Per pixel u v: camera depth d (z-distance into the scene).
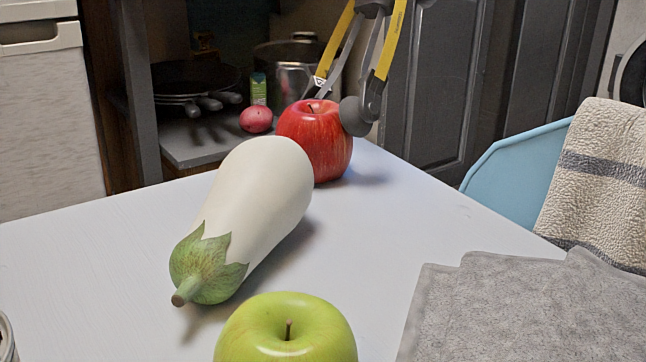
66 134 1.101
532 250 0.477
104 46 1.682
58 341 0.376
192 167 1.337
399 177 0.587
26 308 0.403
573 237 0.562
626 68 1.827
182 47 1.821
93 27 1.650
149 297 0.416
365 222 0.510
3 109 1.023
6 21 0.975
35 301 0.409
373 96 0.545
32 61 1.020
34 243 0.472
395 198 0.549
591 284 0.382
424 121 1.677
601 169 0.538
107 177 1.512
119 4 1.190
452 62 1.648
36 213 1.126
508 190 0.616
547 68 1.900
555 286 0.374
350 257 0.464
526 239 0.492
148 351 0.370
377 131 1.618
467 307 0.388
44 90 1.049
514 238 0.493
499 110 1.009
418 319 0.394
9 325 0.227
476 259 0.436
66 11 1.020
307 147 0.541
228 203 0.418
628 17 1.829
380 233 0.495
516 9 0.934
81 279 0.432
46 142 1.086
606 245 0.534
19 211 1.107
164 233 0.489
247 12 1.918
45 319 0.393
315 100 0.582
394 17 0.557
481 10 1.634
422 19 1.525
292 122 0.545
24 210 1.111
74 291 0.420
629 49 1.803
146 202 0.533
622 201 0.519
